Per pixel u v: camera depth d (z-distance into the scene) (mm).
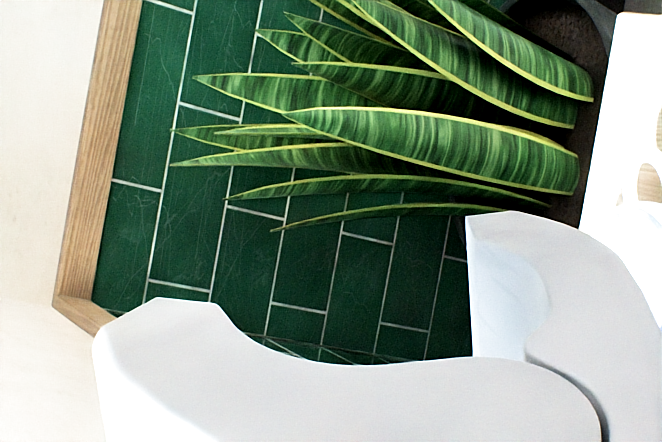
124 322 253
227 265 1737
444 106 1508
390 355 1914
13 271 1576
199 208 1702
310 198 1798
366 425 191
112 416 228
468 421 189
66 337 1447
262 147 1521
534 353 203
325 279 1830
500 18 1534
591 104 1562
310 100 1520
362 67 1413
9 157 1554
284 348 1736
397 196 1883
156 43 1637
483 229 263
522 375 198
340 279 1845
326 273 1830
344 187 1428
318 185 1405
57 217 1600
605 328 207
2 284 1570
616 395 189
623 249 725
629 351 199
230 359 216
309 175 1793
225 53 1694
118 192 1634
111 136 1608
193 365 217
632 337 203
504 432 185
